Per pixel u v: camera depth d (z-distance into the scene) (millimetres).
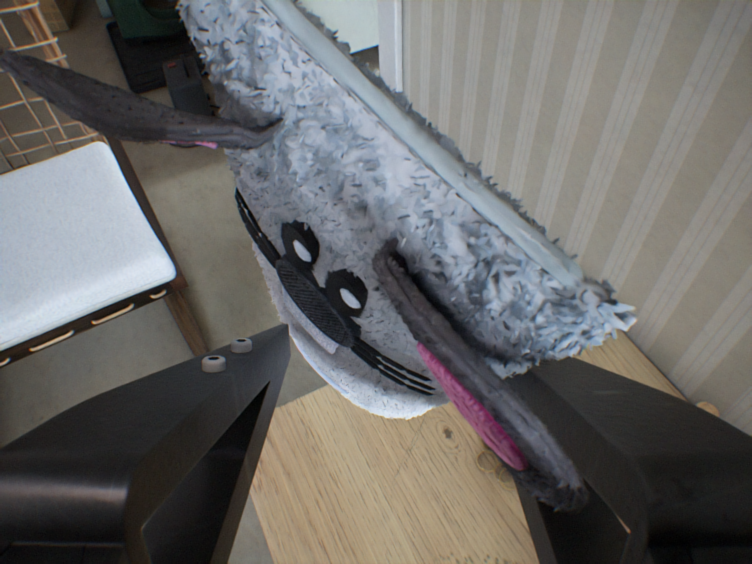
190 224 1758
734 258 405
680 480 69
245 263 1645
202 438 92
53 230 1084
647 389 94
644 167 450
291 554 439
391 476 473
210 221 1762
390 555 435
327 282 82
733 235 399
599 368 105
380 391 120
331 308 88
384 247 63
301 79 61
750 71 344
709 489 68
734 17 341
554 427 95
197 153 1980
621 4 412
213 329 1502
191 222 1763
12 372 1448
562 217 577
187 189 1863
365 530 448
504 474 470
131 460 72
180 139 60
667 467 70
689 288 455
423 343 61
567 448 90
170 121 60
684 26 373
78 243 1062
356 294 78
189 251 1686
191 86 1967
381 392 121
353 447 491
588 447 83
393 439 494
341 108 60
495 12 551
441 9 640
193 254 1677
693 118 393
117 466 71
